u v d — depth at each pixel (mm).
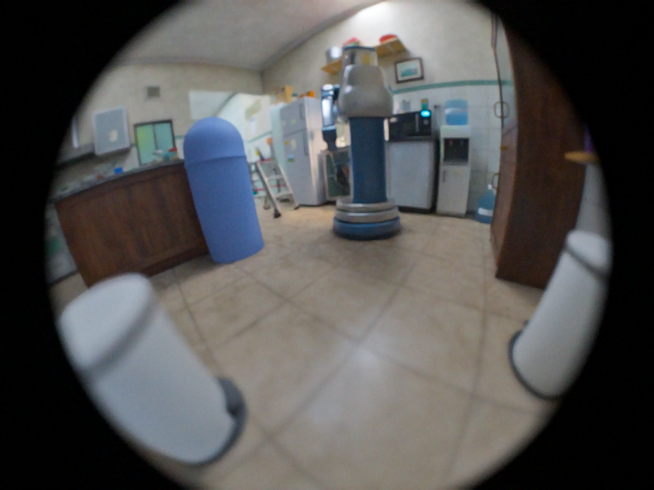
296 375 502
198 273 1150
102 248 801
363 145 1228
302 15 1683
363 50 956
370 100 1050
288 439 327
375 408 389
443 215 1882
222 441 286
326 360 547
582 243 214
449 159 1598
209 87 2535
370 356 544
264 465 260
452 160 1583
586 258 191
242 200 1216
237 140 1102
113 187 799
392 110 1100
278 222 2162
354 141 1224
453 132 1477
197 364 332
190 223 1303
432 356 504
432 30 1270
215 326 701
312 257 1240
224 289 960
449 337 555
